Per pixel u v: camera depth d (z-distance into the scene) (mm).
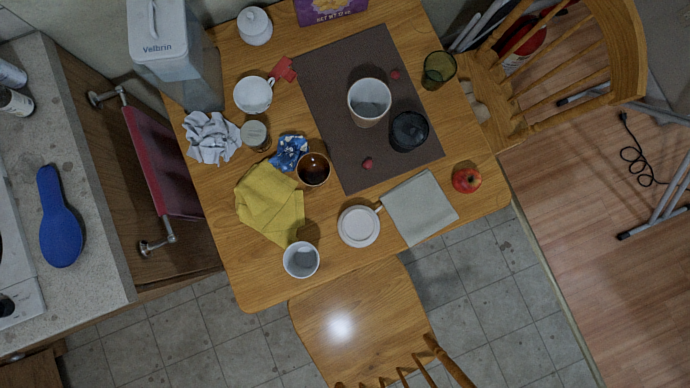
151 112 1215
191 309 1561
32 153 729
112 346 1539
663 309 1571
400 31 938
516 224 1615
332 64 923
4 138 732
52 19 757
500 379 1531
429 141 898
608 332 1558
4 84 719
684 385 1532
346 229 821
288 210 872
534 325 1560
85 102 836
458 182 836
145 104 1201
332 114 906
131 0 680
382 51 928
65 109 743
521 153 1657
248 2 941
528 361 1541
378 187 885
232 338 1546
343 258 863
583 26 1739
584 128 1674
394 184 886
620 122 1678
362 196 882
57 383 1399
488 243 1604
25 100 711
